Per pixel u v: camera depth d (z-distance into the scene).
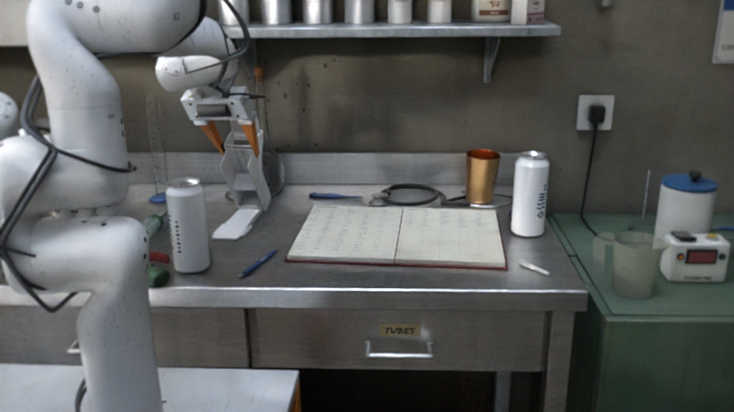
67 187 0.824
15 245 0.830
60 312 1.241
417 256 1.280
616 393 1.291
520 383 1.930
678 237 1.354
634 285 1.365
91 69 0.813
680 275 1.368
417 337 1.230
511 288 1.181
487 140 1.703
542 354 1.254
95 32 0.837
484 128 1.693
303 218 1.511
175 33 0.864
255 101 1.692
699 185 1.369
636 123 1.675
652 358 1.263
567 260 1.288
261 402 1.032
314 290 1.188
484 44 1.626
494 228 1.408
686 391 1.283
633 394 1.290
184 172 1.744
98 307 0.874
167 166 1.740
